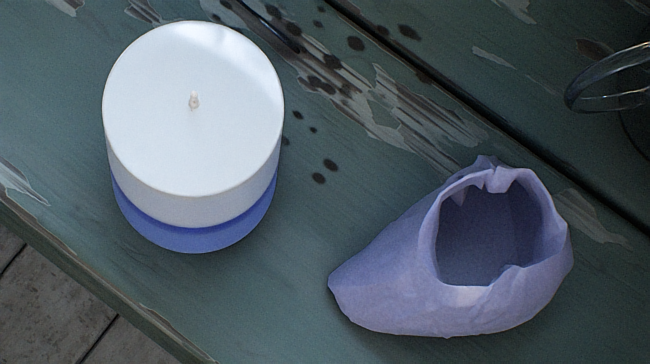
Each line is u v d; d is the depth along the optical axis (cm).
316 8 85.0
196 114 71.9
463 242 82.6
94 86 84.1
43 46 84.5
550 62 84.4
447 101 84.0
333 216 82.8
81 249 82.5
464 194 81.3
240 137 71.7
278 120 72.0
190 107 71.9
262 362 81.3
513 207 82.8
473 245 82.5
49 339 127.8
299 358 81.4
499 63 84.4
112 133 71.9
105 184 83.1
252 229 82.4
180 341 82.1
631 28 84.8
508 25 84.8
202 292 82.0
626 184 83.2
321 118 83.8
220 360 81.4
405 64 84.5
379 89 84.2
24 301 128.4
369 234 82.7
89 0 85.1
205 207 73.4
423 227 77.4
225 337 81.6
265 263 82.3
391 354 81.4
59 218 82.8
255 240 82.6
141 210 77.1
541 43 84.6
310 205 82.9
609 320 81.8
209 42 72.6
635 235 82.7
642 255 82.5
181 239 79.4
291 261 82.4
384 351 81.5
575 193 83.1
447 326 78.2
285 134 83.7
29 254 129.1
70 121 83.8
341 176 83.2
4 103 83.9
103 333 128.7
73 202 82.9
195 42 72.6
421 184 83.2
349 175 83.3
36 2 85.0
